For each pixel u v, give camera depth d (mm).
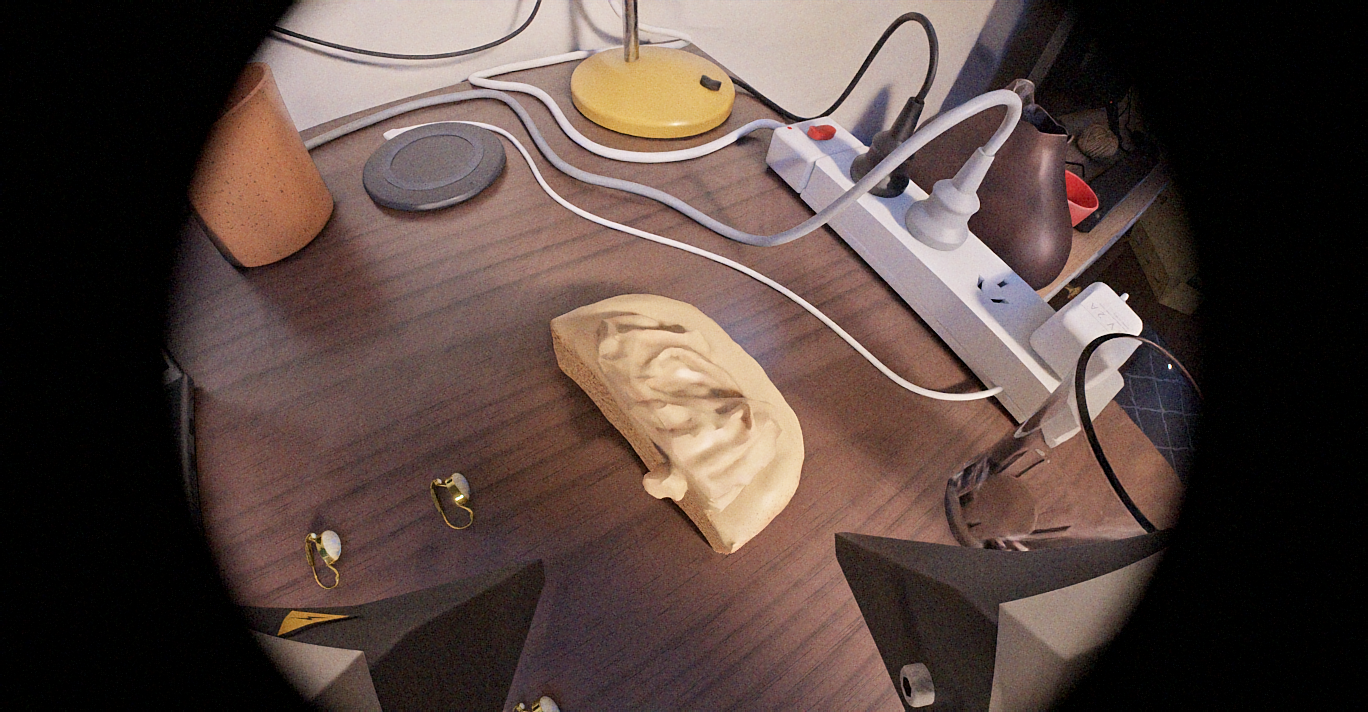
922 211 252
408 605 64
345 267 243
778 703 156
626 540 183
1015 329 227
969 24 710
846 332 254
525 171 302
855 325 258
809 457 211
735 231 278
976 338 235
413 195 268
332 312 226
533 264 258
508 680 77
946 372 247
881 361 246
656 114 327
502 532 180
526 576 93
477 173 284
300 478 179
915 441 221
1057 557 56
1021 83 518
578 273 258
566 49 409
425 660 54
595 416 212
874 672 164
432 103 335
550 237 271
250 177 197
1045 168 492
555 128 332
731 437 156
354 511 176
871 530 195
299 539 166
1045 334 209
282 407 195
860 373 240
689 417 157
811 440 216
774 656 165
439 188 273
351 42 303
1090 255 718
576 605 168
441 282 244
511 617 83
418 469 189
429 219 269
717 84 344
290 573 158
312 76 303
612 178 291
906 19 234
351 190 278
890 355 249
